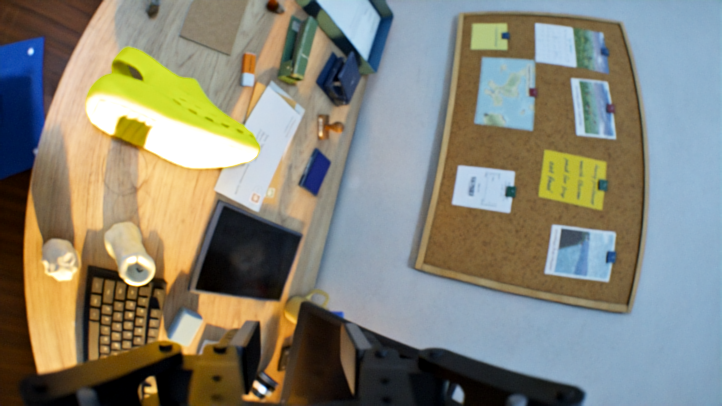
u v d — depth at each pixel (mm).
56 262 183
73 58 190
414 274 600
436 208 597
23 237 429
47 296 181
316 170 628
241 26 406
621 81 408
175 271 374
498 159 547
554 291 424
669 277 287
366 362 75
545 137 499
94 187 253
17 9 237
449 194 589
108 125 228
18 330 340
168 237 361
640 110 373
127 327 278
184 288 389
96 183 255
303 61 488
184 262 388
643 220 343
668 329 254
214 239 428
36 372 354
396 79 749
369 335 115
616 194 392
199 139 306
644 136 363
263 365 563
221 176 427
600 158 424
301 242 638
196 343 407
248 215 487
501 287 480
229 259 459
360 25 684
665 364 227
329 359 404
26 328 377
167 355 58
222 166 404
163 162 342
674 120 325
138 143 279
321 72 602
